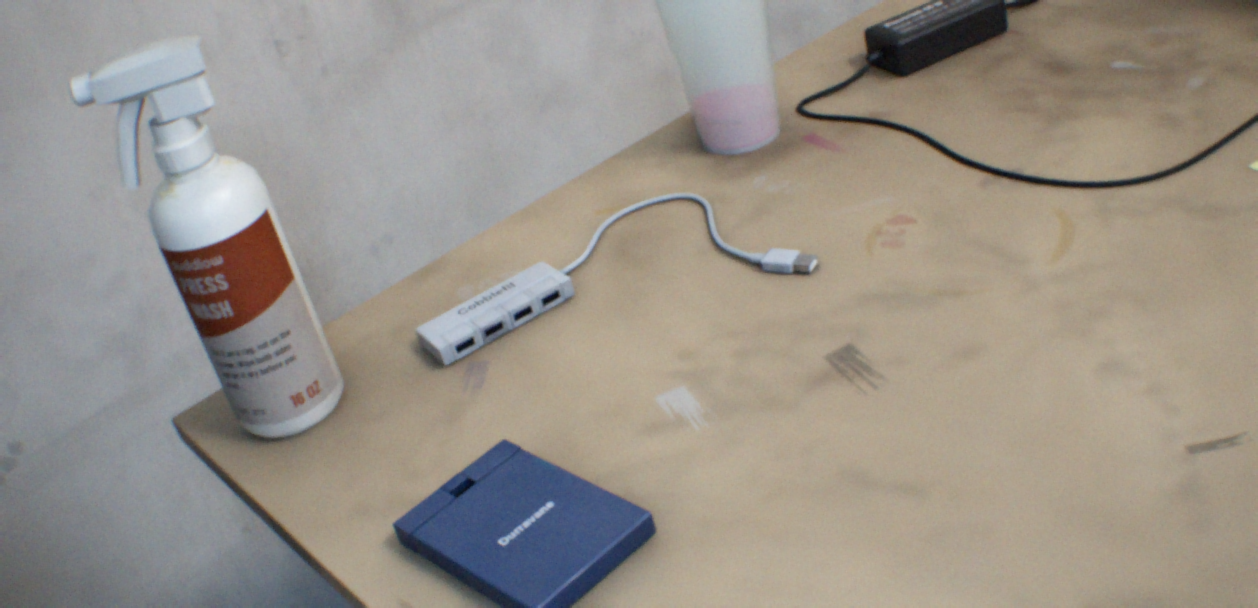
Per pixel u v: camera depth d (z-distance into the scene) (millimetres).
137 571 1193
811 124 982
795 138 969
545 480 685
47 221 1049
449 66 1250
